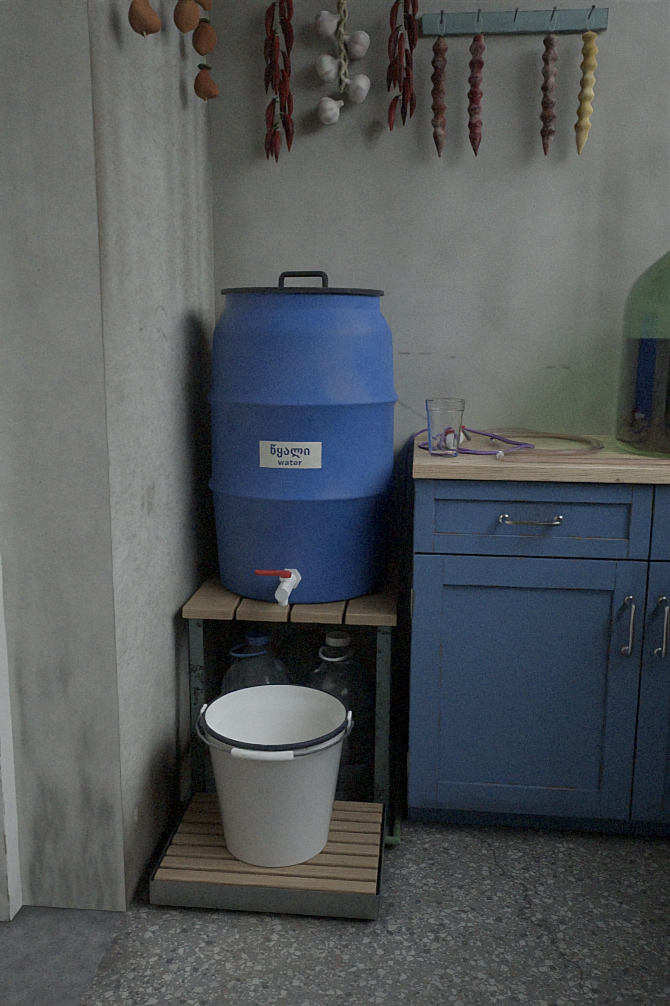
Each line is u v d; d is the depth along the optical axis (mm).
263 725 1705
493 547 1612
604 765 1669
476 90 1852
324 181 1967
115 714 1447
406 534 2099
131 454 1477
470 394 2023
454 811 1781
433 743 1694
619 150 1897
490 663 1661
